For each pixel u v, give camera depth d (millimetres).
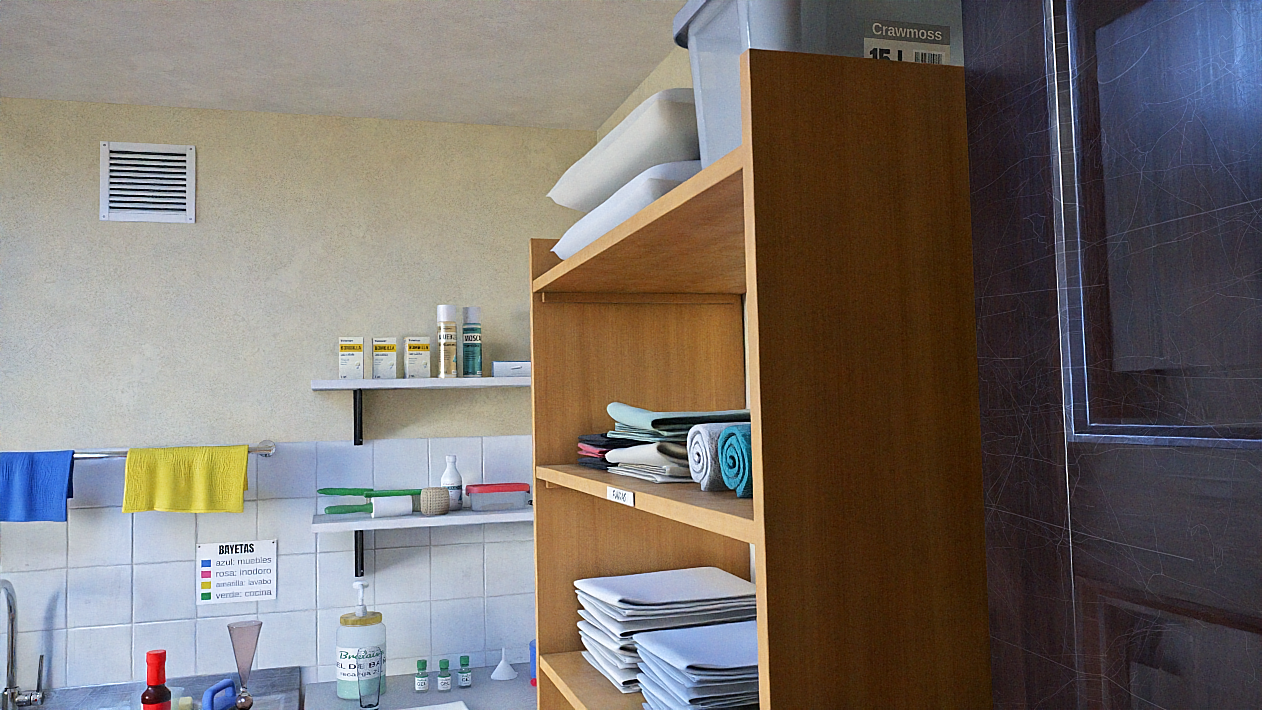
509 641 2882
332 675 2741
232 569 2682
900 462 913
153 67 2414
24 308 2588
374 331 2833
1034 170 788
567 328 1879
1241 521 604
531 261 1868
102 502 2608
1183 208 648
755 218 888
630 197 1376
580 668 1720
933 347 931
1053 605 770
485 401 2908
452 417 2878
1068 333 756
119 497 2620
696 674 1295
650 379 1919
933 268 936
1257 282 595
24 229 2599
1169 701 663
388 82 2564
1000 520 834
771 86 900
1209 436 631
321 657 2735
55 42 2239
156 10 2077
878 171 926
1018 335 809
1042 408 781
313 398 2774
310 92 2628
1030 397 795
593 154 1607
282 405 2750
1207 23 629
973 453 935
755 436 886
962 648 919
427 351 2722
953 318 939
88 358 2623
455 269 2909
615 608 1630
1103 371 725
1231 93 612
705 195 1035
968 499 931
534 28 2223
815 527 885
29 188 2608
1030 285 794
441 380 2637
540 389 1857
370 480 2802
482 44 2313
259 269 2756
